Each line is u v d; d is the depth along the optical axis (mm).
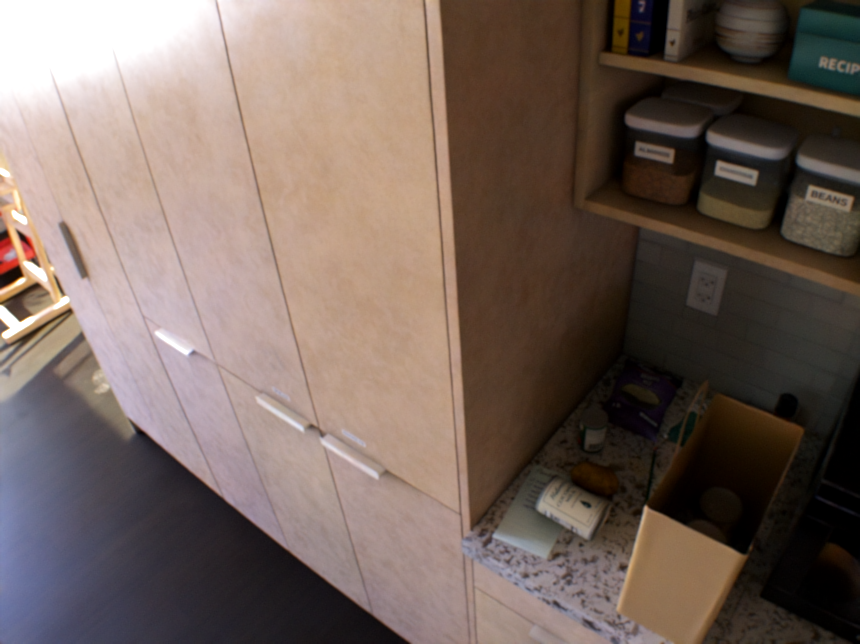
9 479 2486
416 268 851
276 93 836
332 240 938
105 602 2031
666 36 849
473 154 743
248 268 1155
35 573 2122
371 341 1020
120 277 1670
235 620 1975
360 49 700
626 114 922
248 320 1275
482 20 664
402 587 1559
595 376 1410
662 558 857
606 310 1311
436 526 1239
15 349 3213
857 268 800
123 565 2149
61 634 1933
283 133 874
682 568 841
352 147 800
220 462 1998
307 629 1943
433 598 1468
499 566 1100
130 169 1266
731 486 1055
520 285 960
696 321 1325
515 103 773
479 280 859
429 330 907
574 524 1092
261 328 1256
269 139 902
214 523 2284
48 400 2871
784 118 986
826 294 1102
